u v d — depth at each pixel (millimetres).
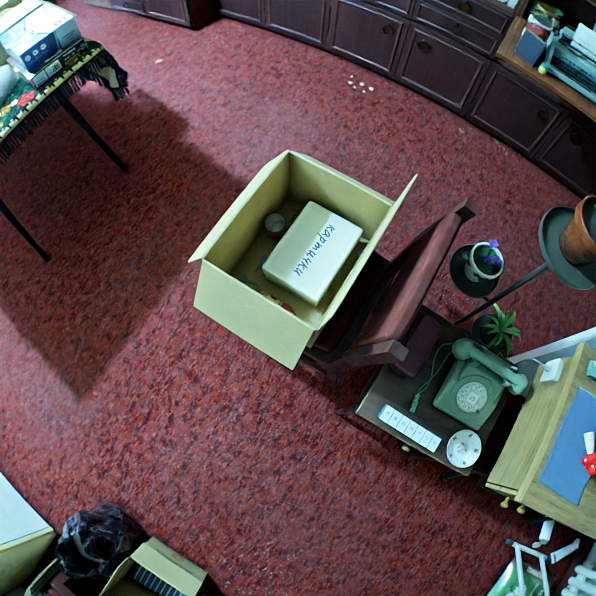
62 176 1697
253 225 1013
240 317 873
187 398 1390
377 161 1776
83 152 1749
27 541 920
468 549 1218
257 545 1216
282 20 1935
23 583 992
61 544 921
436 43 1564
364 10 1610
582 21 1223
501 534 1236
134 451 1307
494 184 1778
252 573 1174
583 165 1584
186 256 1576
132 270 1546
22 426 1291
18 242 1567
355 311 1046
